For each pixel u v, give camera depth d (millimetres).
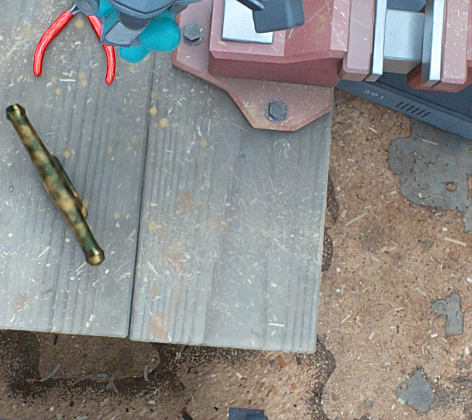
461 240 1595
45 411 1496
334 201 1582
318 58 605
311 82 685
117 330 685
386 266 1578
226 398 1521
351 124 1599
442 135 1611
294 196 707
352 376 1553
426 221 1593
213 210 700
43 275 684
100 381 1516
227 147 706
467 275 1589
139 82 705
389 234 1585
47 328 681
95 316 685
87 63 703
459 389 1567
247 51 624
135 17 389
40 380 1507
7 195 688
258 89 696
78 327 683
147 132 702
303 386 1539
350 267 1573
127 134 700
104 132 699
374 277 1574
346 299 1566
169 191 699
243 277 697
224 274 696
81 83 701
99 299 686
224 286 695
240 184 704
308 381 1542
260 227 702
